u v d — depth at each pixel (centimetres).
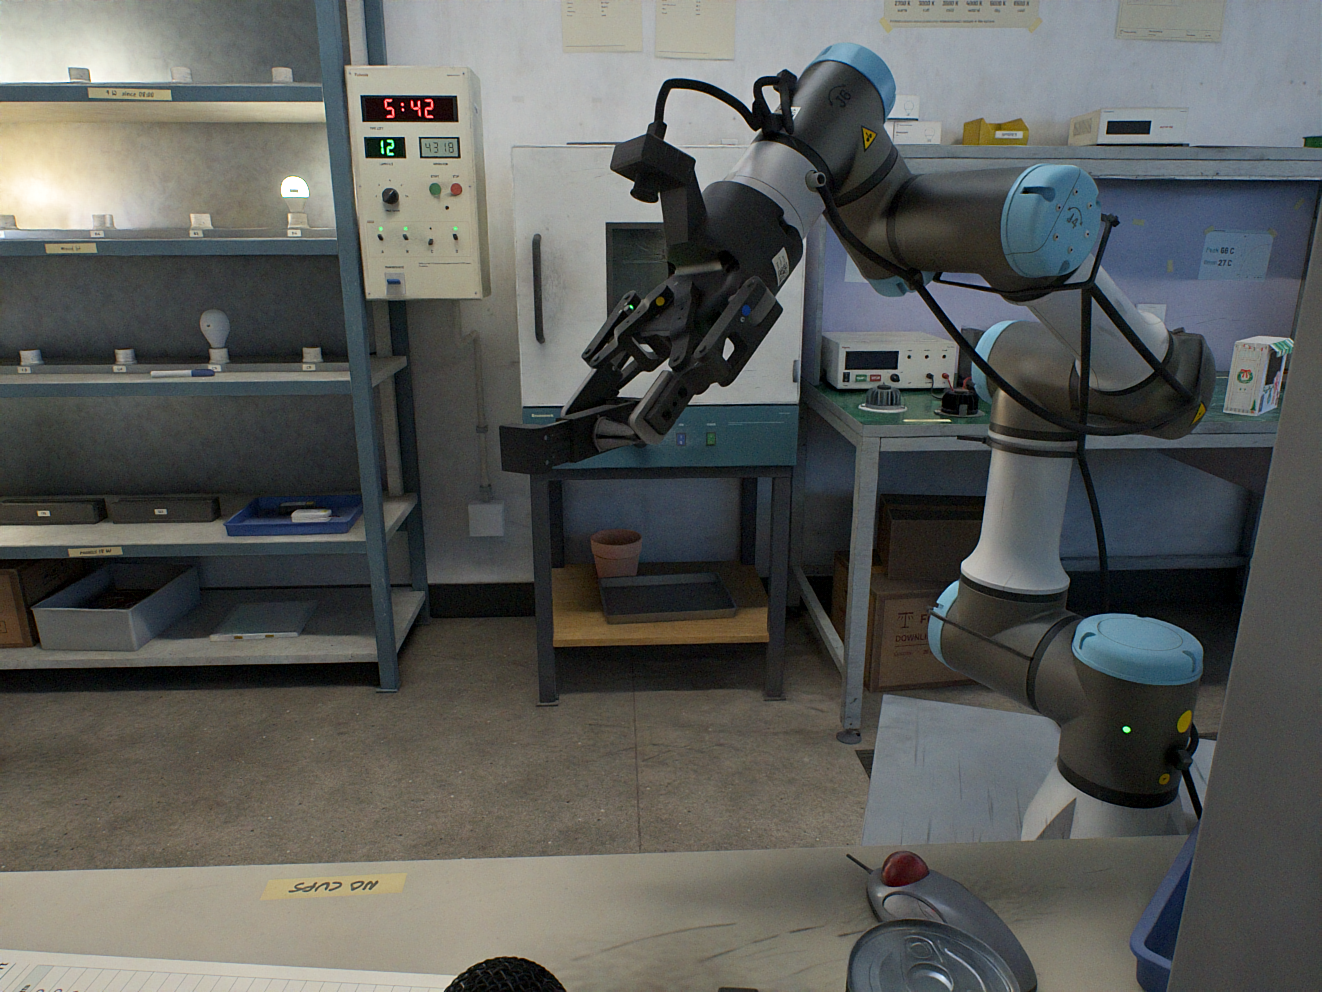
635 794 191.3
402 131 197.8
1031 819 75.1
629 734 214.2
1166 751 67.3
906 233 57.9
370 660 231.9
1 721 219.7
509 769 200.2
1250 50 244.9
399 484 258.5
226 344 251.3
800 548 273.6
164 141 236.0
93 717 221.7
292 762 202.8
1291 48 245.3
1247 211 251.6
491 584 276.7
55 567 245.4
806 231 56.2
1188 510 282.1
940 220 55.3
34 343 248.7
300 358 246.7
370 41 229.2
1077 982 48.2
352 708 226.0
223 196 240.5
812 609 244.0
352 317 207.4
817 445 270.4
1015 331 74.0
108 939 51.2
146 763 202.4
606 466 209.9
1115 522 282.0
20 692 233.7
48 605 235.3
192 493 262.4
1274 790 19.4
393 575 275.6
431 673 244.0
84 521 234.2
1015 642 75.1
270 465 261.5
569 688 236.0
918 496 250.3
